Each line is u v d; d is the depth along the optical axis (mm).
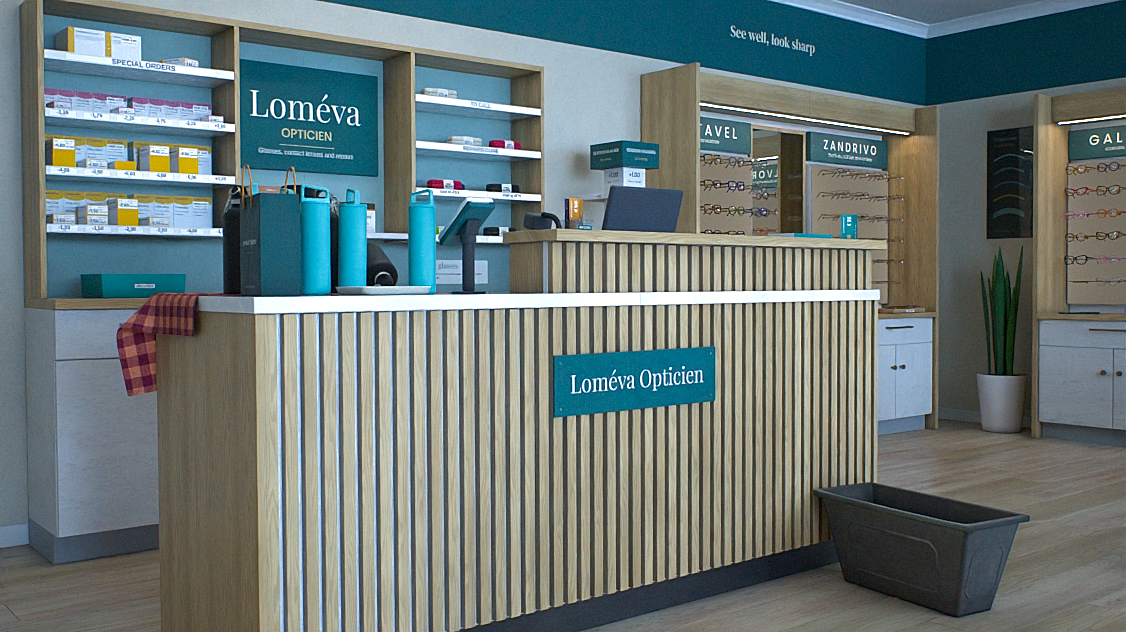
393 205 4744
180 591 2671
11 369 3891
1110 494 4758
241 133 4364
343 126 4648
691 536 3110
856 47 6967
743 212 5996
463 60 4782
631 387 2942
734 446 3220
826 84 6781
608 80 5648
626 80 5727
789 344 3364
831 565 3596
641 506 3003
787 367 3360
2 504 3880
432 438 2555
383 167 4807
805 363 3415
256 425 2281
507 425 2706
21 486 3919
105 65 3838
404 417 2506
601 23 5611
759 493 3289
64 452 3602
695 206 5480
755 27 6356
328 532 2390
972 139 7197
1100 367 6174
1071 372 6306
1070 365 6310
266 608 2300
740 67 6281
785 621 3005
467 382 2614
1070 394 6313
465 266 2772
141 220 4020
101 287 3687
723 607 3139
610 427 2905
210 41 4307
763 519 3317
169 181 4001
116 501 3710
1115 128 6408
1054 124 6531
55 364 3585
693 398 3094
